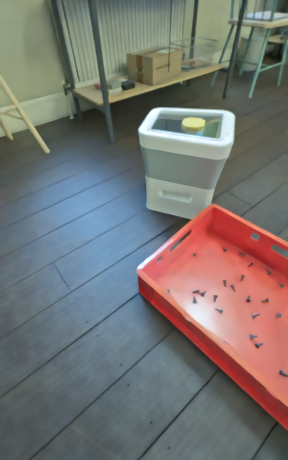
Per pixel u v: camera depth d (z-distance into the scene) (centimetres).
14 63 136.6
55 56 147.4
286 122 154.0
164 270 78.5
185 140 70.8
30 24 131.3
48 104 159.1
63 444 50.6
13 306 72.5
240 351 61.7
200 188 83.6
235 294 72.6
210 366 59.8
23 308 72.0
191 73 163.1
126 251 85.7
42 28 135.6
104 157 130.9
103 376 59.1
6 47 130.4
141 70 146.0
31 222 97.5
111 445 50.3
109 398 55.9
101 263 82.4
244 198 103.7
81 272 80.1
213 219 86.1
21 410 54.9
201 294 72.0
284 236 88.2
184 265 80.4
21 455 49.7
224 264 80.2
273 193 105.5
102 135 149.2
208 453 49.0
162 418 53.1
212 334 53.4
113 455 49.2
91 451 49.8
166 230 92.7
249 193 105.9
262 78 218.3
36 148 140.3
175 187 87.4
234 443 49.9
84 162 128.0
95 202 105.0
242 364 49.2
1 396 57.1
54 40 142.4
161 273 77.8
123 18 151.4
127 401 55.4
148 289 70.6
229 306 70.1
